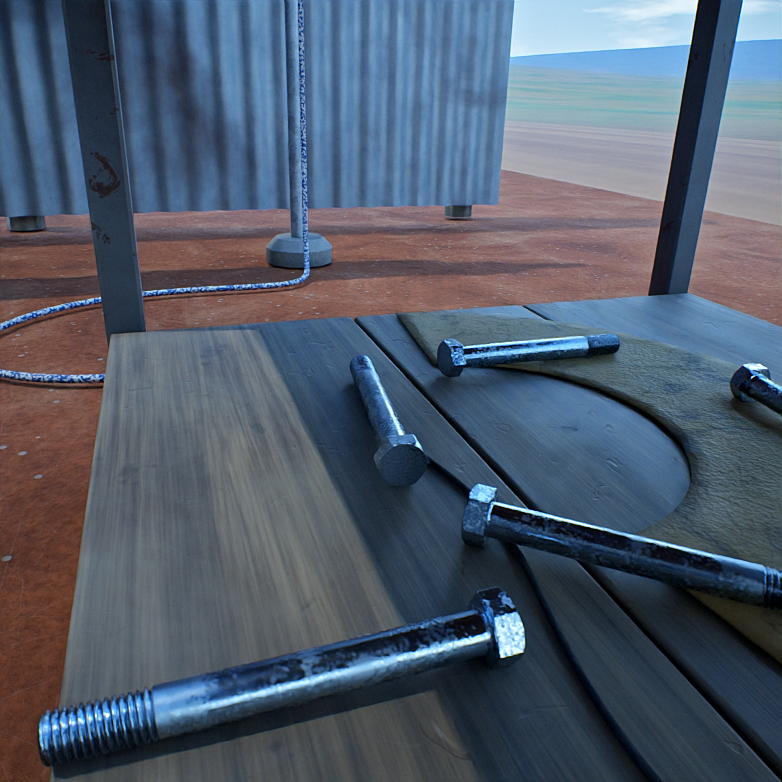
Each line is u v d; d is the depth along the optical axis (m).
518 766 0.190
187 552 0.276
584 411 0.416
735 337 0.563
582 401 0.430
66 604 0.453
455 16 1.768
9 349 0.903
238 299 1.157
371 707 0.208
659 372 0.476
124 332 0.534
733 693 0.216
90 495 0.314
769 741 0.199
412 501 0.317
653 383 0.456
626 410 0.419
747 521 0.304
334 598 0.253
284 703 0.198
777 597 0.241
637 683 0.219
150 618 0.240
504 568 0.272
